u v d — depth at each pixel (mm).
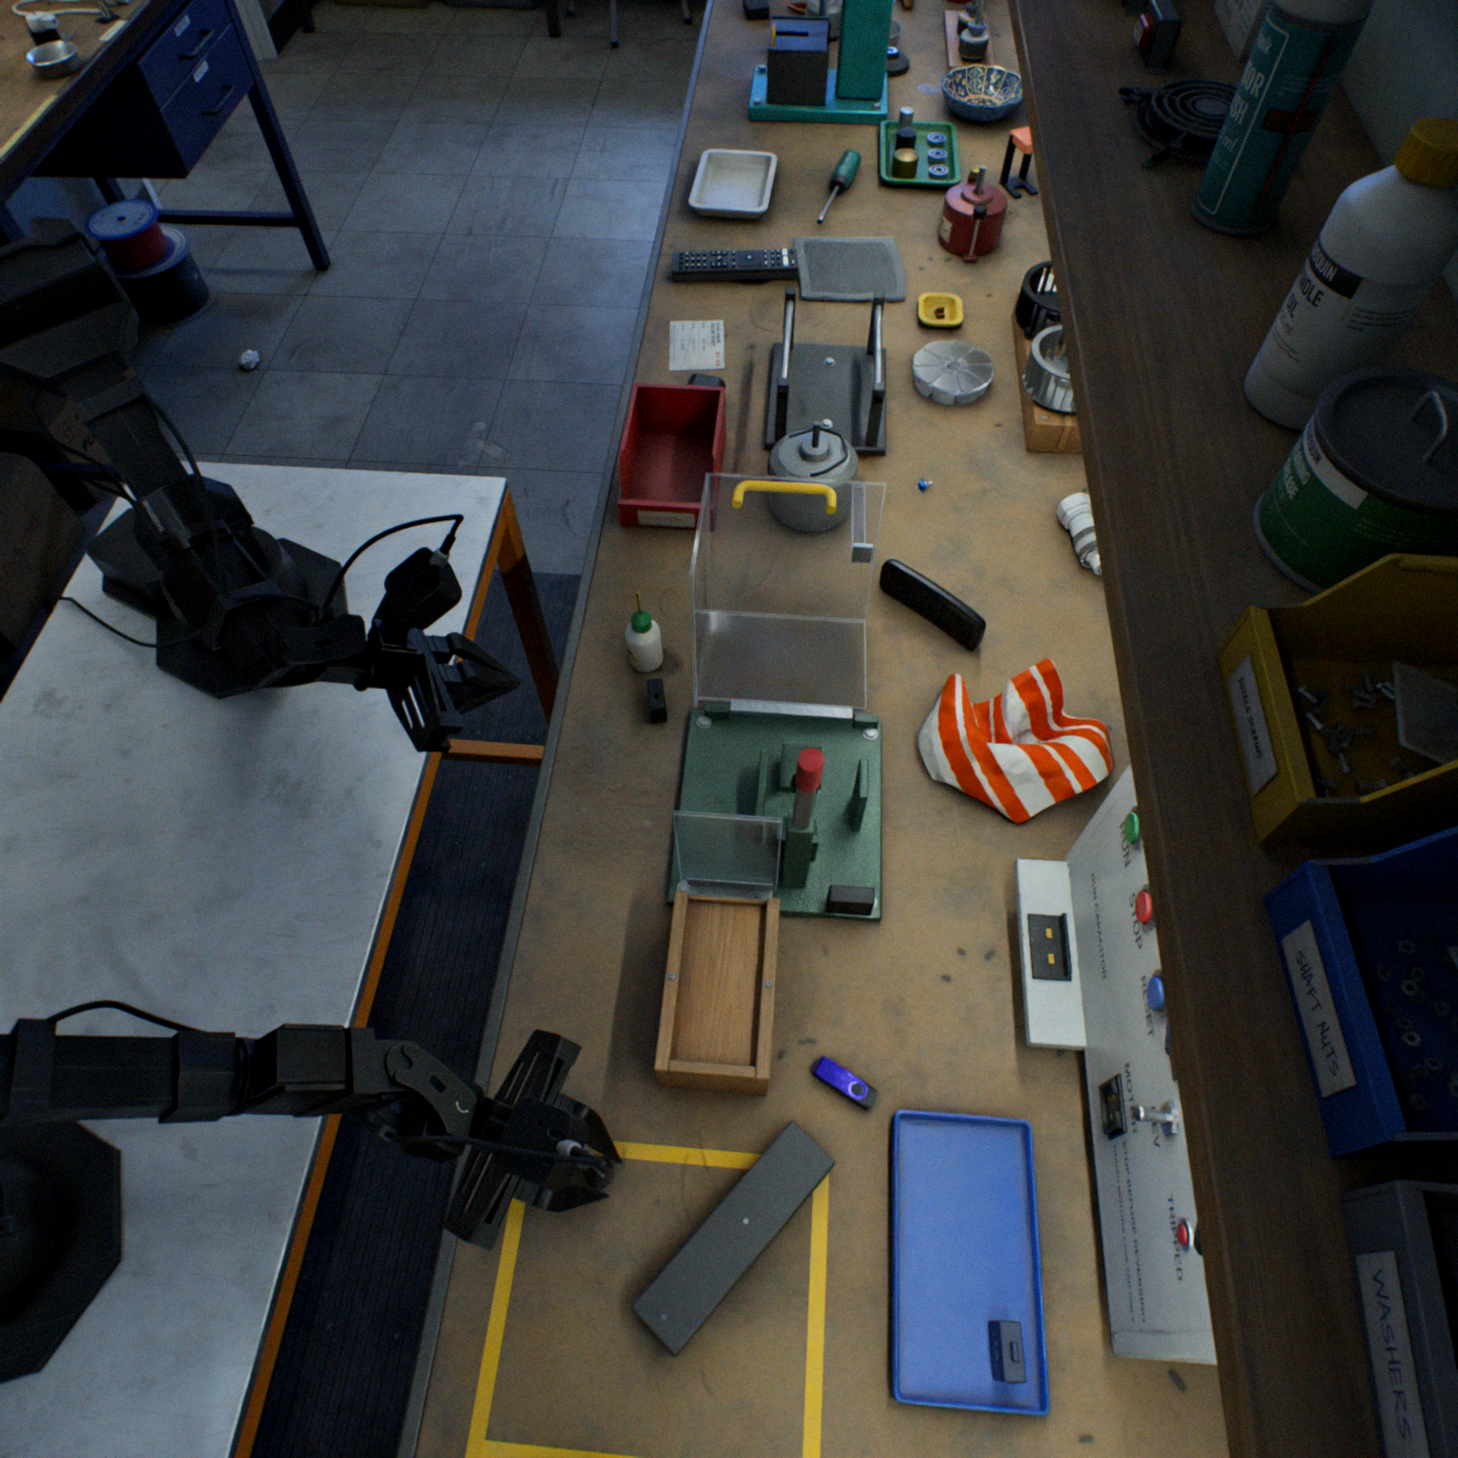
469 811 1894
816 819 928
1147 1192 625
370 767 970
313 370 2603
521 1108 639
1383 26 702
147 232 2545
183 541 686
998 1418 686
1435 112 637
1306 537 465
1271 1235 331
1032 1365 700
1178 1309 567
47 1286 722
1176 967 385
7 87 1755
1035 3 829
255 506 1162
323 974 859
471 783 1928
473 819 1886
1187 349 580
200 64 2160
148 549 928
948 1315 718
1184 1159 576
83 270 676
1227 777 426
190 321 2723
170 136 2084
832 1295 728
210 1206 760
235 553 712
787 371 1157
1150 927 648
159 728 996
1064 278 621
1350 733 420
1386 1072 322
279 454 2432
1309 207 661
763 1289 731
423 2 3746
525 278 2812
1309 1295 321
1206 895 397
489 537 1135
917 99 1670
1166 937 396
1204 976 379
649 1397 695
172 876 909
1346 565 458
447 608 730
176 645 1041
